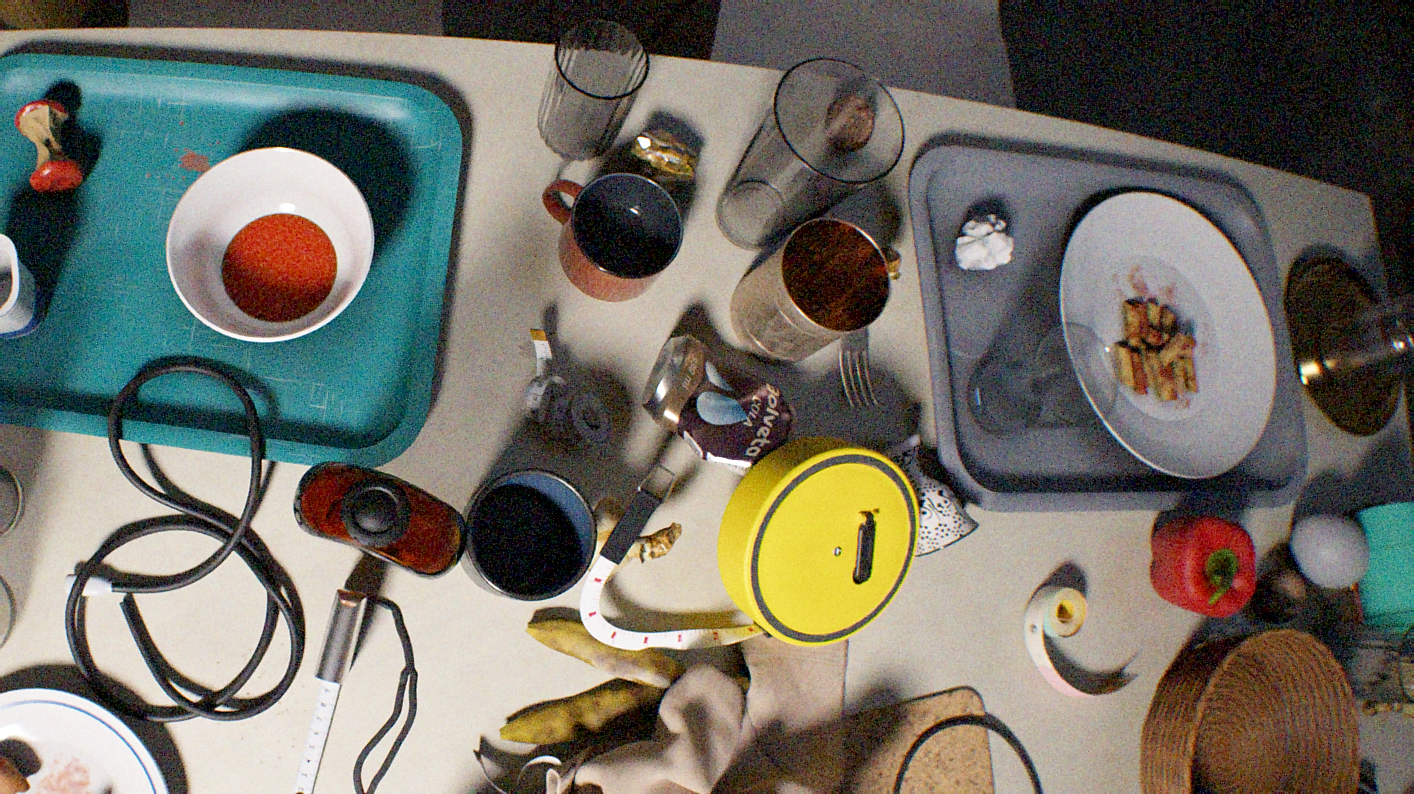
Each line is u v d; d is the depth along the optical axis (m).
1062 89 1.457
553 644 0.564
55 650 0.569
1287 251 0.621
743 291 0.585
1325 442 0.591
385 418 0.586
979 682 0.563
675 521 0.583
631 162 0.608
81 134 0.628
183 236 0.559
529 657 0.569
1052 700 0.560
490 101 0.635
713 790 0.540
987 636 0.568
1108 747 0.553
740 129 0.632
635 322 0.606
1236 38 1.492
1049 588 0.563
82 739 0.552
